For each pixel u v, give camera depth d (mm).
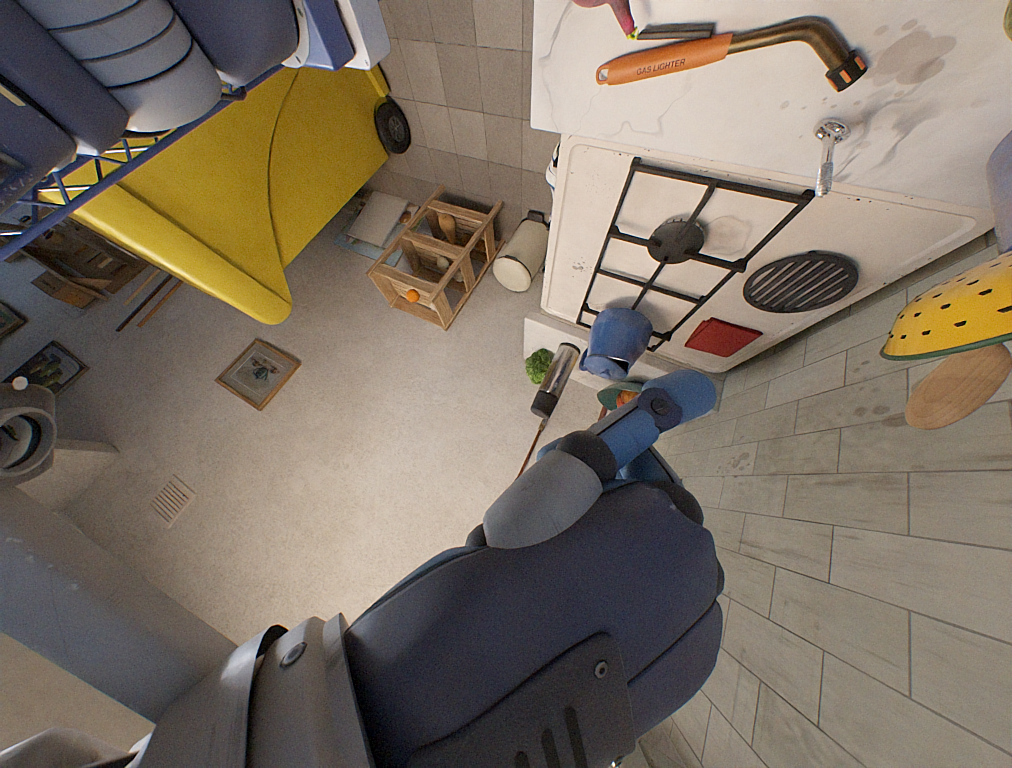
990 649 218
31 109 182
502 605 50
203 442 1489
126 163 403
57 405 1679
